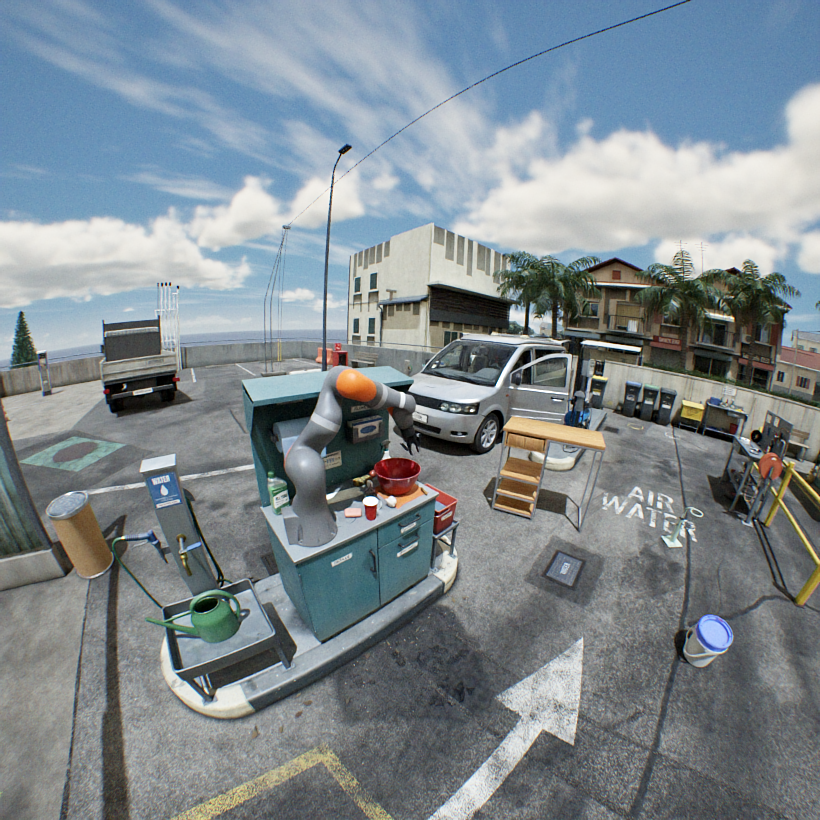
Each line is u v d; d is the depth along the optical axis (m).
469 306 15.849
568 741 0.766
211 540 2.151
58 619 0.737
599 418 6.381
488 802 0.524
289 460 1.136
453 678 1.258
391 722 0.976
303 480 1.097
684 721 0.613
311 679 1.137
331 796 0.531
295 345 17.218
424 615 1.734
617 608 1.616
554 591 1.895
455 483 3.635
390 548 1.523
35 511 0.949
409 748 0.831
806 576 1.027
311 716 0.944
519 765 0.694
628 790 0.404
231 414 5.799
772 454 1.943
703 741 0.454
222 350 14.029
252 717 0.842
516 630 1.582
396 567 1.603
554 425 2.957
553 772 0.616
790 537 1.595
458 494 3.377
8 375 5.136
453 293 14.772
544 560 2.253
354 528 1.343
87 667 0.610
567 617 1.632
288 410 1.428
